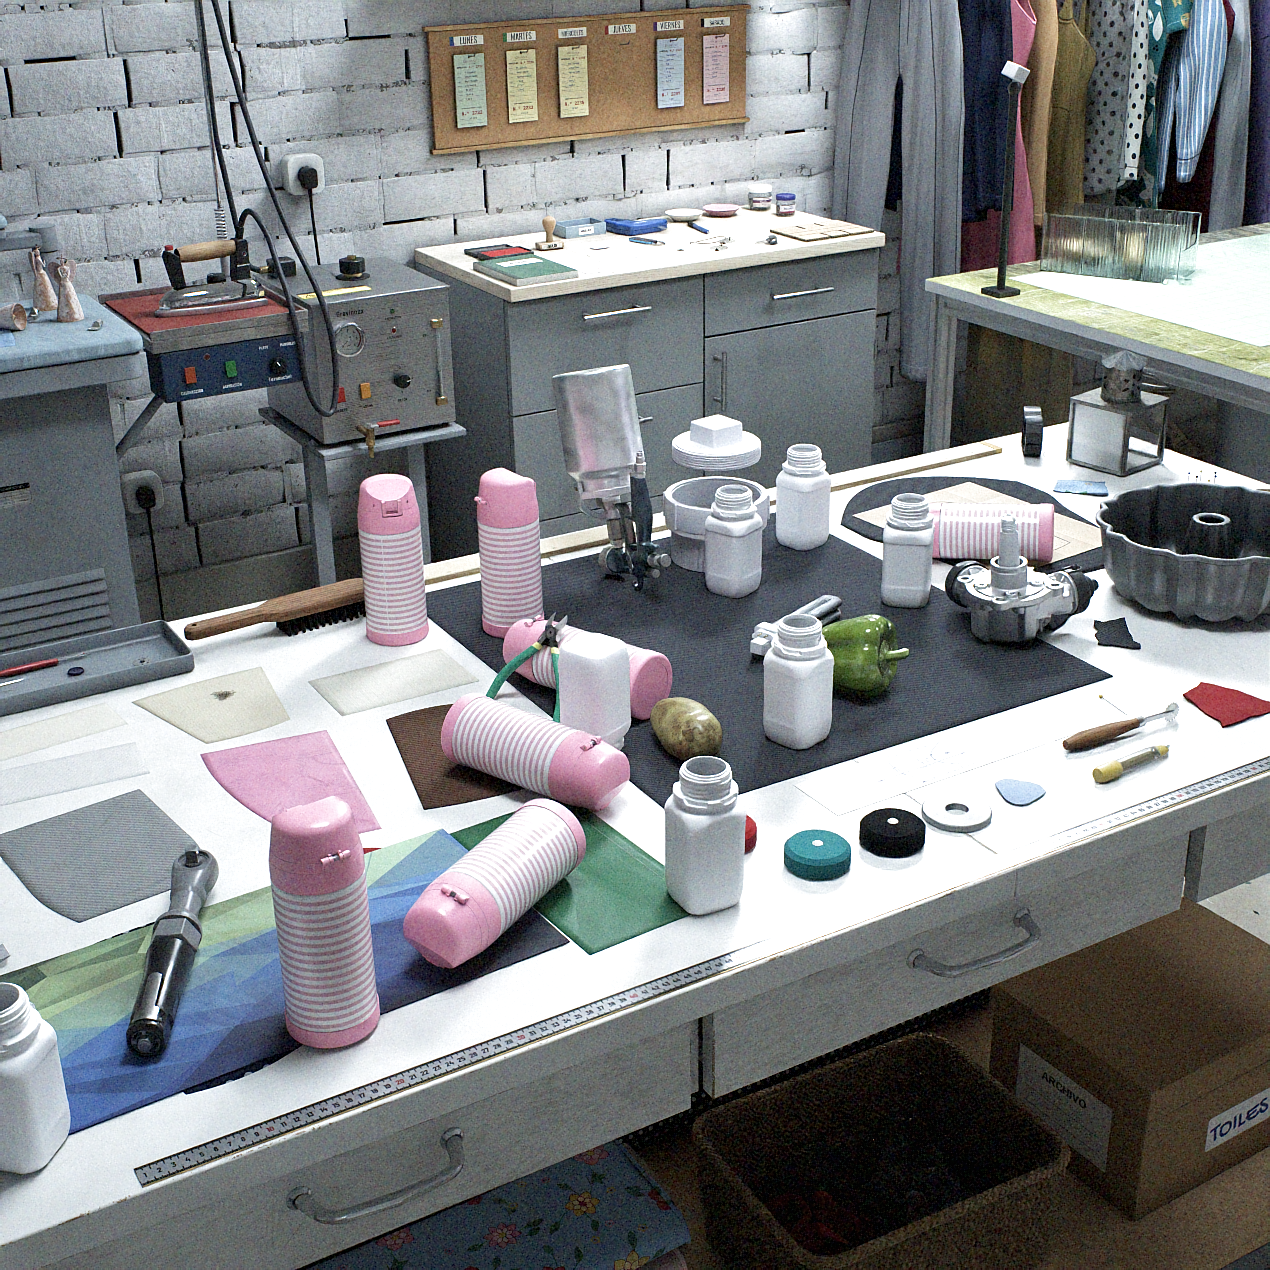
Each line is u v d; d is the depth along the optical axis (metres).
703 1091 2.254
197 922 1.438
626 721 1.715
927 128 4.206
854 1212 2.043
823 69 4.537
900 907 1.496
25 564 3.411
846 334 4.248
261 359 3.426
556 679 1.826
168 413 3.964
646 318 3.943
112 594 3.523
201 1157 1.224
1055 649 1.965
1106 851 1.609
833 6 4.488
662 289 3.938
